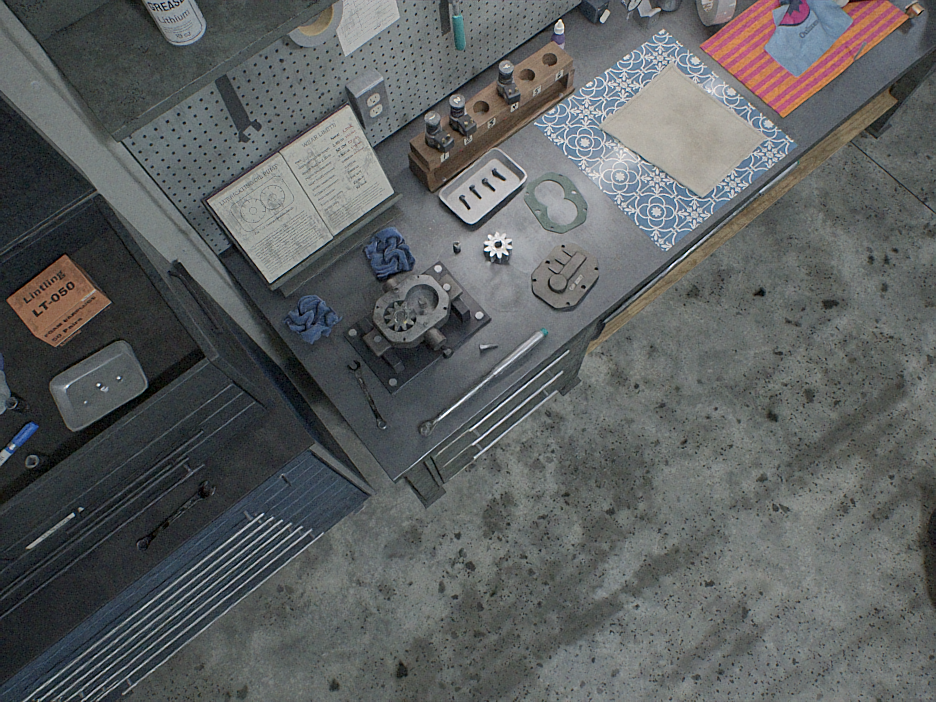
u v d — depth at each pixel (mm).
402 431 1627
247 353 1597
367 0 1446
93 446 1183
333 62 1519
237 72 1369
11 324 1351
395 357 1610
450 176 1822
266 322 2252
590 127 1866
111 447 1222
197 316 1346
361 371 1676
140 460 1322
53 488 1198
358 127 1640
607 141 1851
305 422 1722
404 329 1577
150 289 1365
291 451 1522
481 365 1671
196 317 1319
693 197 1790
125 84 1051
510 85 1715
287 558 2197
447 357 1577
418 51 1676
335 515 2181
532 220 1787
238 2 1093
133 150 1347
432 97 1854
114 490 1345
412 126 1888
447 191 1802
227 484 1504
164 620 1720
